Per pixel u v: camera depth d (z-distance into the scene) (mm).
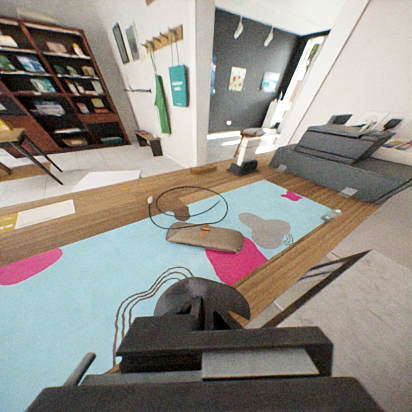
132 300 220
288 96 4895
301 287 996
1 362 167
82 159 2726
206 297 107
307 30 3578
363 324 227
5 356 171
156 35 1423
